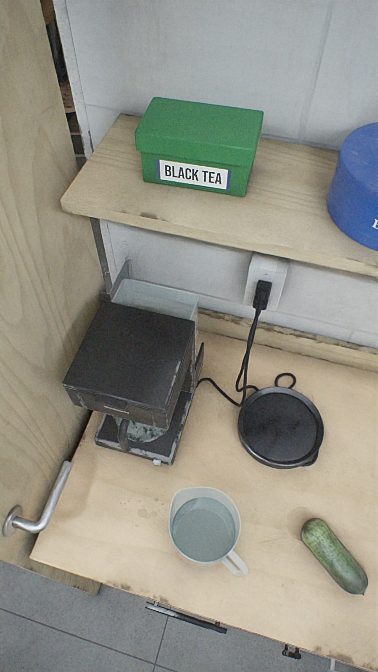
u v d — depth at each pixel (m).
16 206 0.559
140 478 0.897
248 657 1.462
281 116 0.632
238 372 1.035
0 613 1.522
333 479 0.899
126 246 0.952
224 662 1.453
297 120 0.631
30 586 1.570
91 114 0.715
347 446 0.938
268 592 0.786
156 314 0.762
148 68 0.629
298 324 1.004
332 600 0.780
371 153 0.519
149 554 0.819
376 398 1.001
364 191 0.490
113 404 0.674
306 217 0.566
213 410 0.981
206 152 0.539
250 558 0.817
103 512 0.859
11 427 0.681
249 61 0.584
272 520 0.854
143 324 0.751
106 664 1.447
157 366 0.707
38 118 0.558
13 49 0.482
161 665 1.447
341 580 0.763
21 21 0.483
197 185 0.587
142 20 0.579
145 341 0.733
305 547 0.828
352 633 0.753
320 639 0.748
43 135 0.578
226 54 0.585
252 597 0.782
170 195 0.587
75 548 0.823
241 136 0.537
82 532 0.839
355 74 0.561
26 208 0.581
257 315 0.823
